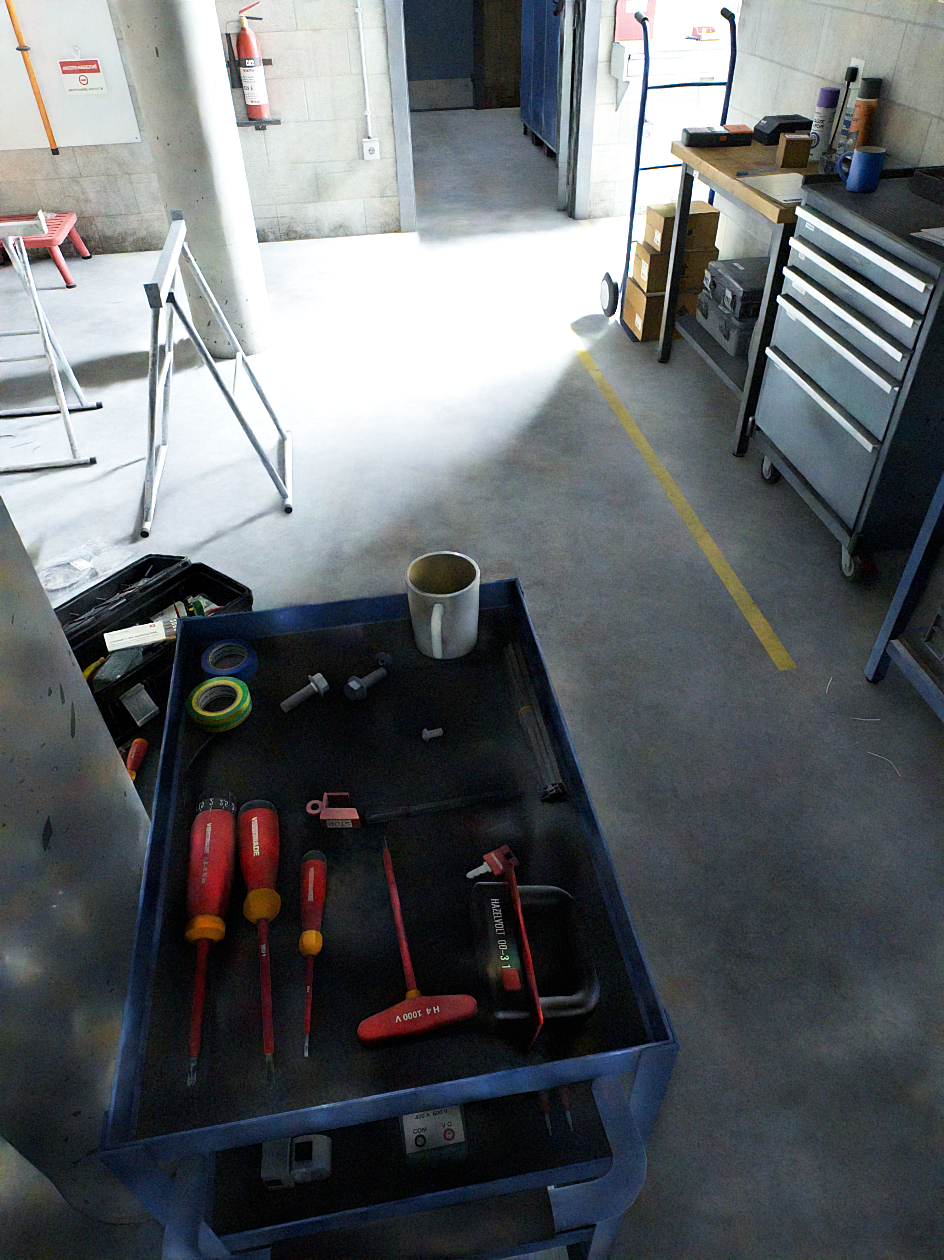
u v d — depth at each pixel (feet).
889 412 6.741
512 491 9.254
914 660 6.412
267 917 2.230
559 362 11.747
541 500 9.106
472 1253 1.659
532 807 2.546
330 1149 2.467
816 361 7.690
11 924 2.608
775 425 8.584
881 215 6.774
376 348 12.236
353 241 16.025
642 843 5.818
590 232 16.143
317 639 3.140
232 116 10.544
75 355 12.266
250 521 8.914
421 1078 1.971
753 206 8.308
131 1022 2.014
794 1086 4.624
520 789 2.565
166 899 2.337
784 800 6.066
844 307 7.112
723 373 10.066
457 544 8.524
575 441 10.062
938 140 7.972
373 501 9.159
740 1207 4.207
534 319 12.939
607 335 12.421
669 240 11.437
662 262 11.561
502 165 20.210
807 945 5.235
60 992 2.903
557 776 2.563
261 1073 1.986
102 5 13.376
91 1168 3.718
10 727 2.350
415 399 10.980
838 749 6.412
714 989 5.039
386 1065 1.994
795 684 6.940
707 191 16.839
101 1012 3.106
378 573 8.188
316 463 9.796
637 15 10.656
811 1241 4.095
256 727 2.814
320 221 15.998
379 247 15.722
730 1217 4.176
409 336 12.542
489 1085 1.892
